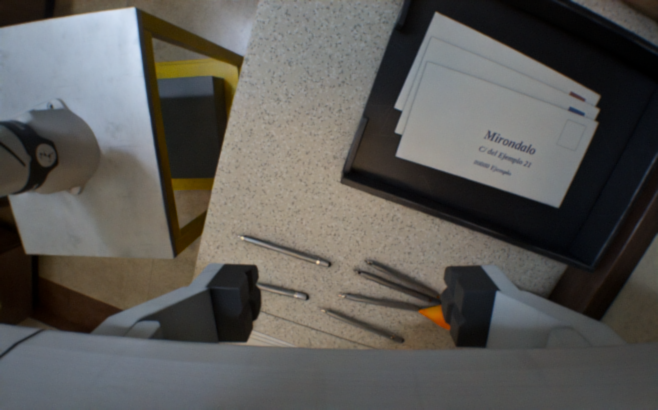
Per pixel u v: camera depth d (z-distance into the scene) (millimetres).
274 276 460
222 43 1199
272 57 373
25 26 538
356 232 431
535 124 363
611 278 364
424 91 362
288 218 432
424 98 364
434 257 435
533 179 382
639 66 336
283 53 371
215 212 437
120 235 654
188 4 1163
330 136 396
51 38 543
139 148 595
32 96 577
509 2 328
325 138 397
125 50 542
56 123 536
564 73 349
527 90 355
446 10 340
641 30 332
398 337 470
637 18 329
